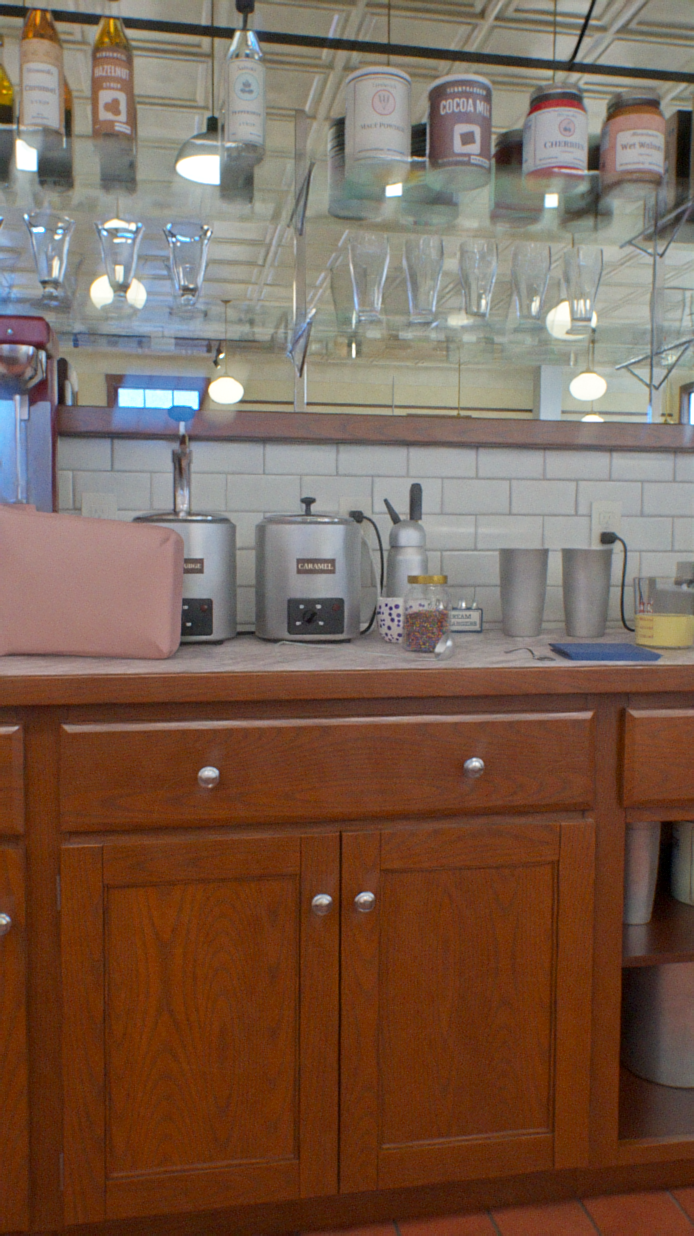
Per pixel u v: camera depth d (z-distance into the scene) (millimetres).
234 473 1991
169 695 1335
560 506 2118
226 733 1382
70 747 1345
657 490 2155
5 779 1333
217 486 1985
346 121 1862
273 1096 1441
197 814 1383
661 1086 1738
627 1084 1743
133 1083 1402
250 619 2015
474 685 1411
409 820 1460
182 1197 1418
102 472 1945
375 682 1385
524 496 2102
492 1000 1492
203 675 1341
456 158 1846
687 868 1819
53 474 1765
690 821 1810
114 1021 1391
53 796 1366
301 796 1408
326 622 1710
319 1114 1446
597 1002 1535
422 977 1469
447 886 1466
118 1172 1407
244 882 1411
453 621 1989
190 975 1406
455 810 1454
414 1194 1583
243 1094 1432
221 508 1989
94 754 1352
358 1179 1463
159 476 1963
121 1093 1400
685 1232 1558
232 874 1398
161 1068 1408
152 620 1448
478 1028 1491
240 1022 1424
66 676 1311
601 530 2132
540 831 1477
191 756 1376
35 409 1741
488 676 1414
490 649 1671
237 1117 1433
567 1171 1629
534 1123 1518
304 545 1710
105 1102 1393
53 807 1367
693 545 2179
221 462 1983
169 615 1449
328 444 2019
